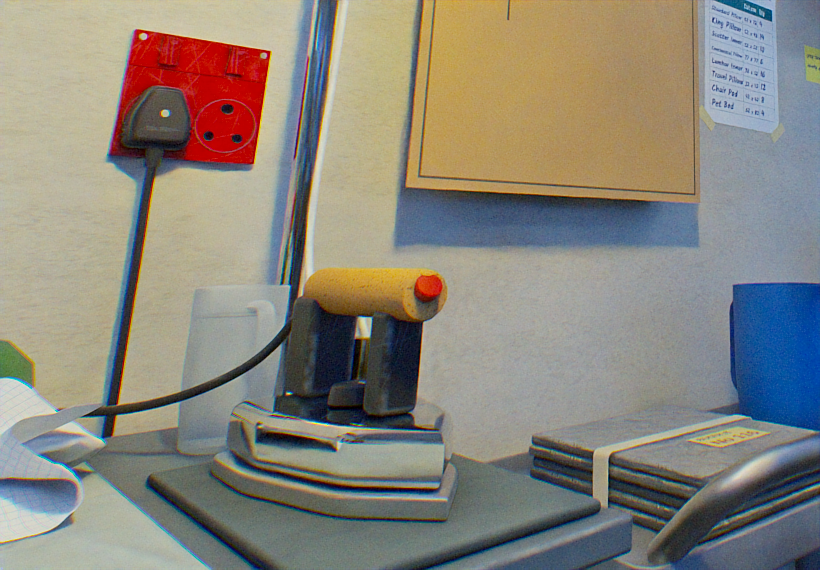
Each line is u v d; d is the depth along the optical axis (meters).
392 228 0.872
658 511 0.696
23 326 0.632
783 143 1.452
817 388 1.006
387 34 0.915
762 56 1.457
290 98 0.820
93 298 0.668
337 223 0.829
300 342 0.508
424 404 0.467
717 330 1.222
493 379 0.925
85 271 0.668
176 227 0.722
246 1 0.807
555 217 1.038
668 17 1.184
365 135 0.871
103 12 0.715
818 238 1.473
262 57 0.799
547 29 1.006
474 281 0.933
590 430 0.851
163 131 0.701
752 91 1.412
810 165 1.503
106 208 0.687
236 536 0.372
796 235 1.424
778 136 1.442
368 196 0.860
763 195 1.376
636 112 1.094
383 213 0.868
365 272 0.481
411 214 0.892
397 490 0.400
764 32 1.477
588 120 1.026
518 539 0.379
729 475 0.562
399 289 0.434
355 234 0.841
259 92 0.791
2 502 0.376
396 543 0.356
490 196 0.972
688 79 1.189
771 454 0.577
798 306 1.016
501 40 0.950
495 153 0.912
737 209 1.316
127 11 0.729
